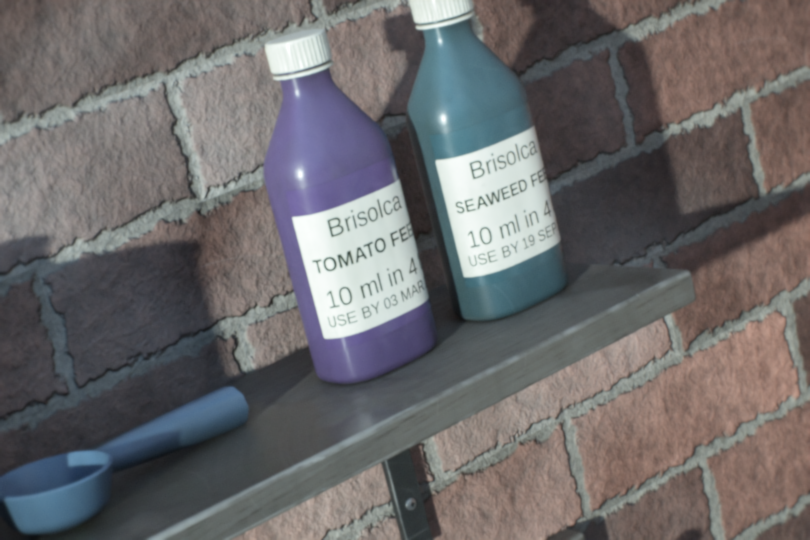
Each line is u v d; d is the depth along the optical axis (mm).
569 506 1383
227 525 1011
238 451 1081
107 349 1160
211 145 1196
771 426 1502
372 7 1262
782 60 1490
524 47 1339
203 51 1190
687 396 1447
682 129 1431
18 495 1046
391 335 1144
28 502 1001
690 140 1436
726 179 1460
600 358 1394
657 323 1425
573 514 1386
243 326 1216
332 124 1121
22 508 1003
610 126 1389
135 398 1173
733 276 1470
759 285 1487
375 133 1135
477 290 1189
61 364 1143
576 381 1381
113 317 1162
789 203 1502
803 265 1515
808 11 1505
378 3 1265
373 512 1282
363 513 1277
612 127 1390
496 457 1341
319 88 1124
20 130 1121
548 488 1371
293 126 1116
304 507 1249
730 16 1455
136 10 1161
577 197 1374
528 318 1184
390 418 1072
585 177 1377
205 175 1195
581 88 1371
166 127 1177
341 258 1123
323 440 1064
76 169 1143
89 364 1154
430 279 1301
